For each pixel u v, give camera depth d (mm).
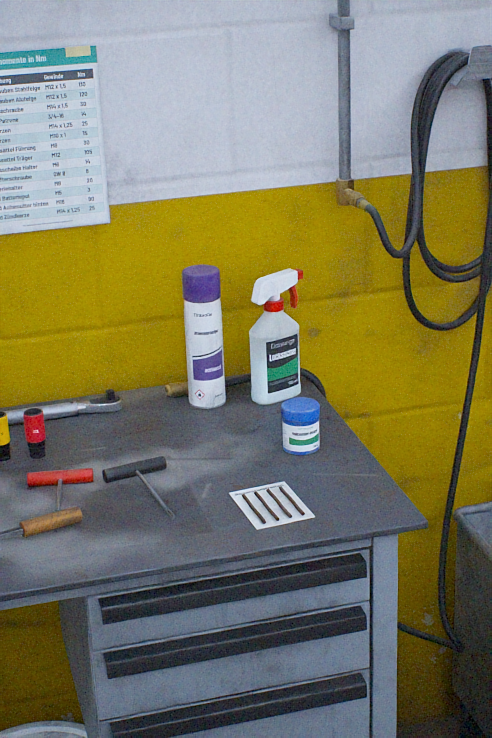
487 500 2638
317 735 1987
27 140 2122
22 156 2129
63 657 2505
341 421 2168
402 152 2310
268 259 2317
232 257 2297
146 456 2071
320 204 2305
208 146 2211
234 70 2175
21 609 2442
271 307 2192
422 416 2523
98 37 2096
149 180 2205
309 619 1889
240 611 1866
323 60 2210
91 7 2076
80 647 1997
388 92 2262
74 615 2028
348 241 2345
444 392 2516
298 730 1974
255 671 1912
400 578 2651
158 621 1835
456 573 2510
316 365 2420
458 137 2329
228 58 2165
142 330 2302
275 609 1881
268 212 2284
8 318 2228
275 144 2242
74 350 2281
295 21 2173
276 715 1916
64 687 2531
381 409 2493
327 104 2241
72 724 2180
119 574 1743
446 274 2339
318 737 1989
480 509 2483
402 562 2638
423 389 2501
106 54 2109
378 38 2222
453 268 2356
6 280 2203
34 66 2082
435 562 2660
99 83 2124
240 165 2239
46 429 2180
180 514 1890
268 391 2230
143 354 2319
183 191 2229
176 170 2212
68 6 2066
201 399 2229
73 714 2559
